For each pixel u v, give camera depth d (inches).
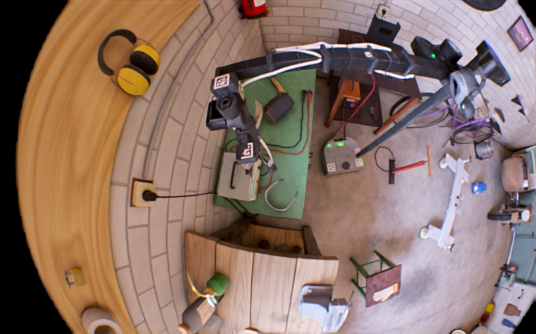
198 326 11.65
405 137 59.12
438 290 42.19
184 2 10.31
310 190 56.25
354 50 10.83
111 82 6.49
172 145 18.66
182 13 11.25
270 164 20.64
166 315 11.85
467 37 17.55
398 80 31.38
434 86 48.63
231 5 21.54
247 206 31.96
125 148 10.52
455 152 56.87
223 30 23.16
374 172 56.71
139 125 12.11
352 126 60.53
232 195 27.41
